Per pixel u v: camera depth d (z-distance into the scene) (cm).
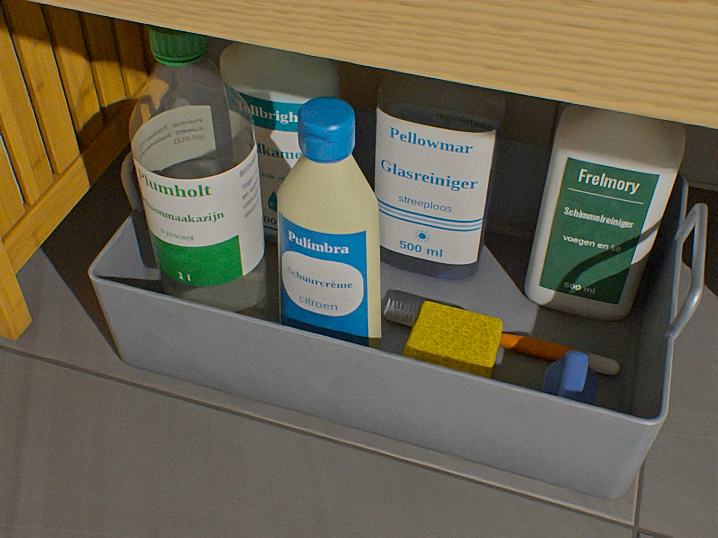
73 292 74.2
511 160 74.6
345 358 58.2
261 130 69.6
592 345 69.8
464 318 66.4
